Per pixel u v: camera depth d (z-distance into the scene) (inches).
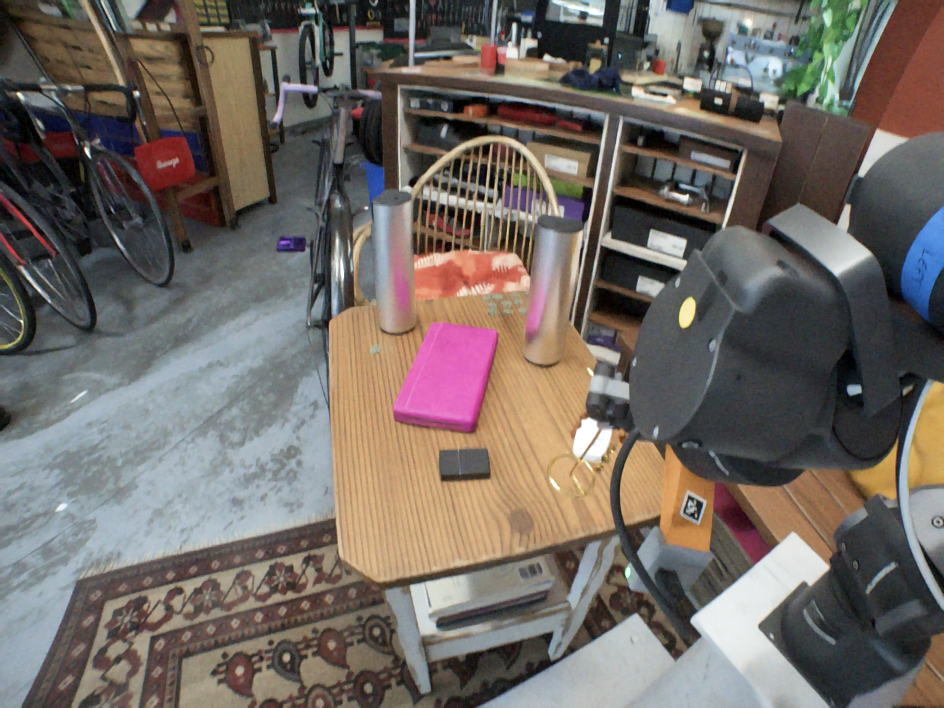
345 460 20.83
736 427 5.44
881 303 4.81
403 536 18.19
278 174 134.52
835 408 5.96
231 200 98.40
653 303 6.91
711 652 16.23
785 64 127.19
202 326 71.04
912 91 42.26
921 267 4.57
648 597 43.31
